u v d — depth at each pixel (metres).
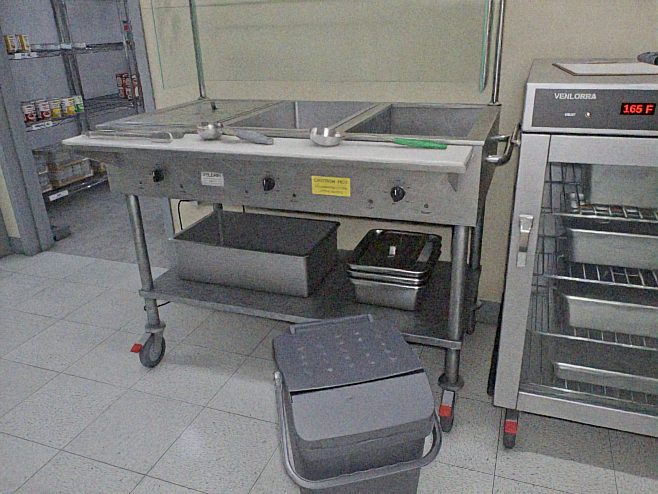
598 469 1.481
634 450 1.541
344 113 1.953
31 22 3.898
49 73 4.088
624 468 1.482
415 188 1.390
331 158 1.256
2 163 2.799
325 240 1.866
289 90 2.119
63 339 2.186
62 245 3.132
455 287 1.485
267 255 1.800
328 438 1.147
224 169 1.568
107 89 4.655
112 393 1.854
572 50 1.736
